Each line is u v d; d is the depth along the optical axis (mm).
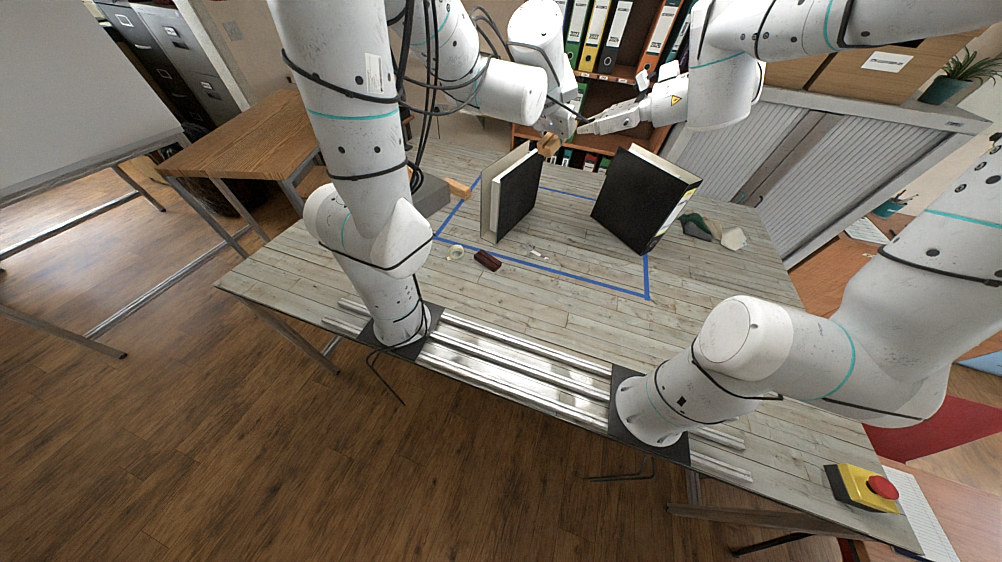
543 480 1265
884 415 308
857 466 620
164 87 2142
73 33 1088
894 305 281
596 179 1404
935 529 658
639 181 926
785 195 1384
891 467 748
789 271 1668
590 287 925
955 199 255
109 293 1776
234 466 1231
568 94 599
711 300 918
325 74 259
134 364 1494
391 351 709
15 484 1143
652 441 596
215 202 2197
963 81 1013
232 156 1142
